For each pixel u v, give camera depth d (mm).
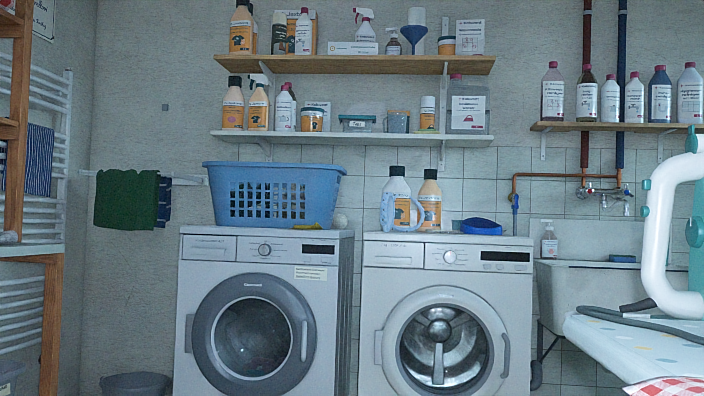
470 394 2144
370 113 2876
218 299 2238
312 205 2375
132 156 2994
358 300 2848
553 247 2695
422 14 2757
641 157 2736
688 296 792
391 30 2798
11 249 1744
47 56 2647
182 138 2970
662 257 796
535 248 2761
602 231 2732
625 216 2734
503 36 2823
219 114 2955
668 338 579
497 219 2794
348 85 2892
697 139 795
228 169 2387
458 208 2814
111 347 2969
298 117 2912
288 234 2258
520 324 2170
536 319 2759
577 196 2752
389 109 2867
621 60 2727
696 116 2588
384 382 2214
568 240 2746
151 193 2575
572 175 2743
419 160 2842
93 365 2976
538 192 2778
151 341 2949
